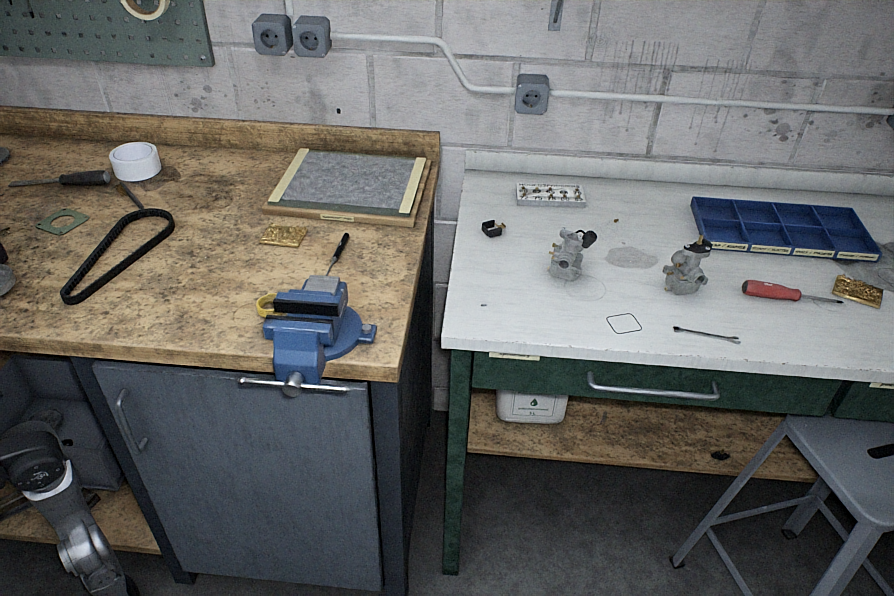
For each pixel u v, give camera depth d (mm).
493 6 1387
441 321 1955
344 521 1446
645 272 1317
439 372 2092
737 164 1562
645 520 1912
